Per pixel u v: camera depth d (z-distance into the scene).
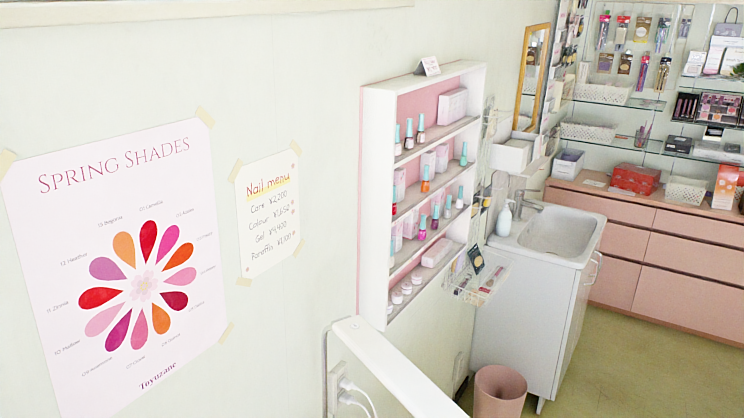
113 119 0.682
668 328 3.125
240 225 0.932
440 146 1.572
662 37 2.855
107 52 0.655
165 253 0.801
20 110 0.584
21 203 0.604
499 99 2.064
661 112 3.072
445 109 1.522
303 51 0.978
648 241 3.028
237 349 1.006
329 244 1.210
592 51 3.151
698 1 2.661
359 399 1.550
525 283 2.287
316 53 1.013
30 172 0.605
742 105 2.769
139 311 0.783
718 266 2.869
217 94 0.823
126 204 0.723
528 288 2.287
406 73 1.348
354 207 1.271
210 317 0.918
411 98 1.384
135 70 0.693
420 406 0.812
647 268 3.061
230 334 0.979
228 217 0.905
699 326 3.020
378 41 1.197
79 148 0.649
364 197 1.262
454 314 2.189
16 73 0.572
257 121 0.914
